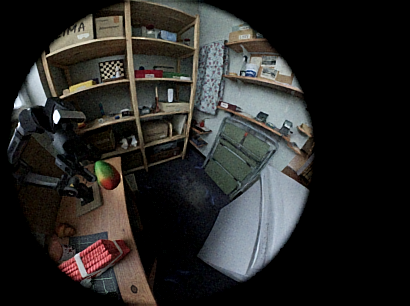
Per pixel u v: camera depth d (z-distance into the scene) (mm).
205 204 996
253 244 185
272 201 215
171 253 604
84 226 268
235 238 320
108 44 426
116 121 818
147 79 691
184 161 1633
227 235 411
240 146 796
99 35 334
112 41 400
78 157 169
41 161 298
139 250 624
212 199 1036
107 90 901
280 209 169
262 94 500
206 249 493
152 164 1432
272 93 410
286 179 258
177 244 672
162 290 320
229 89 807
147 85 1062
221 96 883
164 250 630
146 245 669
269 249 97
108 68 706
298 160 1311
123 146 1053
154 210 978
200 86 1034
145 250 628
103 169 188
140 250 625
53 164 380
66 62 423
